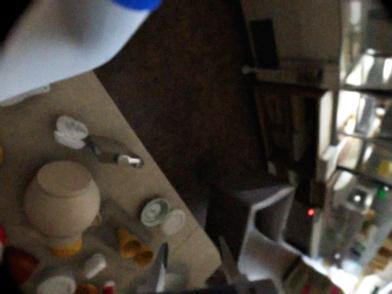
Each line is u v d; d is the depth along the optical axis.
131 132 0.506
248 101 2.141
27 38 0.130
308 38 1.355
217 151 2.086
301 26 1.333
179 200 0.694
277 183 1.836
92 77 0.408
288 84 1.780
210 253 0.942
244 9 1.557
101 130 0.457
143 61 1.320
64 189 0.329
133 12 0.105
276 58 1.652
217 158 2.123
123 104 1.333
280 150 2.580
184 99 1.626
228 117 2.024
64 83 0.378
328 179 2.101
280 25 1.439
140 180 0.569
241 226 1.522
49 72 0.159
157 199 0.600
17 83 0.146
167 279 0.772
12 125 0.340
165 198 0.650
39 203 0.313
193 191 2.053
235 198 1.534
